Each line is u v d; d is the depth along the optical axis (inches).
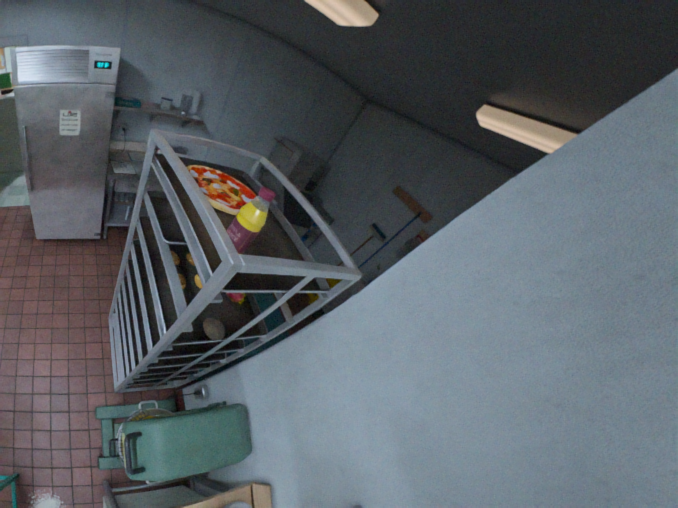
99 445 61.98
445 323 7.41
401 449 9.13
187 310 20.26
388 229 55.58
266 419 31.45
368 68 24.65
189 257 37.43
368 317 15.63
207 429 28.77
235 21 37.95
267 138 79.42
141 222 41.94
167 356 34.62
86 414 66.84
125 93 68.39
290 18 23.81
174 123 79.39
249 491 28.50
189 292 34.19
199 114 74.61
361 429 14.19
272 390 31.24
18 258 97.16
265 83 56.46
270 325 50.33
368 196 62.71
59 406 67.44
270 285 19.47
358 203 69.44
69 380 72.18
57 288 90.46
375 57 18.83
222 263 14.56
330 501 14.65
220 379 47.72
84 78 43.53
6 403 66.06
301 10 18.83
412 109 26.49
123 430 32.97
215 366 45.95
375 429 12.48
